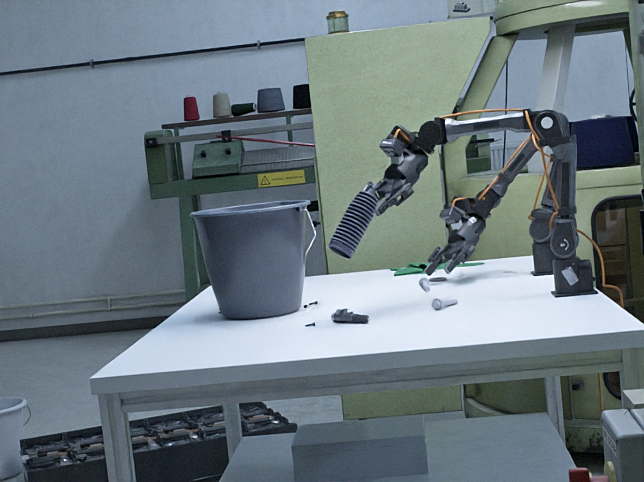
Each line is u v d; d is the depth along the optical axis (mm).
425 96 3856
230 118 7152
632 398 1195
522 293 2668
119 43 7545
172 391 2156
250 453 3343
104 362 6549
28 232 7737
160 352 2365
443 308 2563
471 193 3798
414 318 2464
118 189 7651
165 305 7708
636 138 4429
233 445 3522
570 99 7327
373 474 2968
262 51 7467
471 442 3213
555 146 2510
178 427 4123
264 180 6849
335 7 7396
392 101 3867
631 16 1209
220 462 3875
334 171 3910
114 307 7691
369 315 2574
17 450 4225
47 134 7653
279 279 2673
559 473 2843
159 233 7658
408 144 2640
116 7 7521
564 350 2079
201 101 7538
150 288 7704
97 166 7646
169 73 7537
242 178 6863
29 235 7739
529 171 3888
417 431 2991
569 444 3569
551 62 3861
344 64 3868
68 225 7708
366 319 2456
